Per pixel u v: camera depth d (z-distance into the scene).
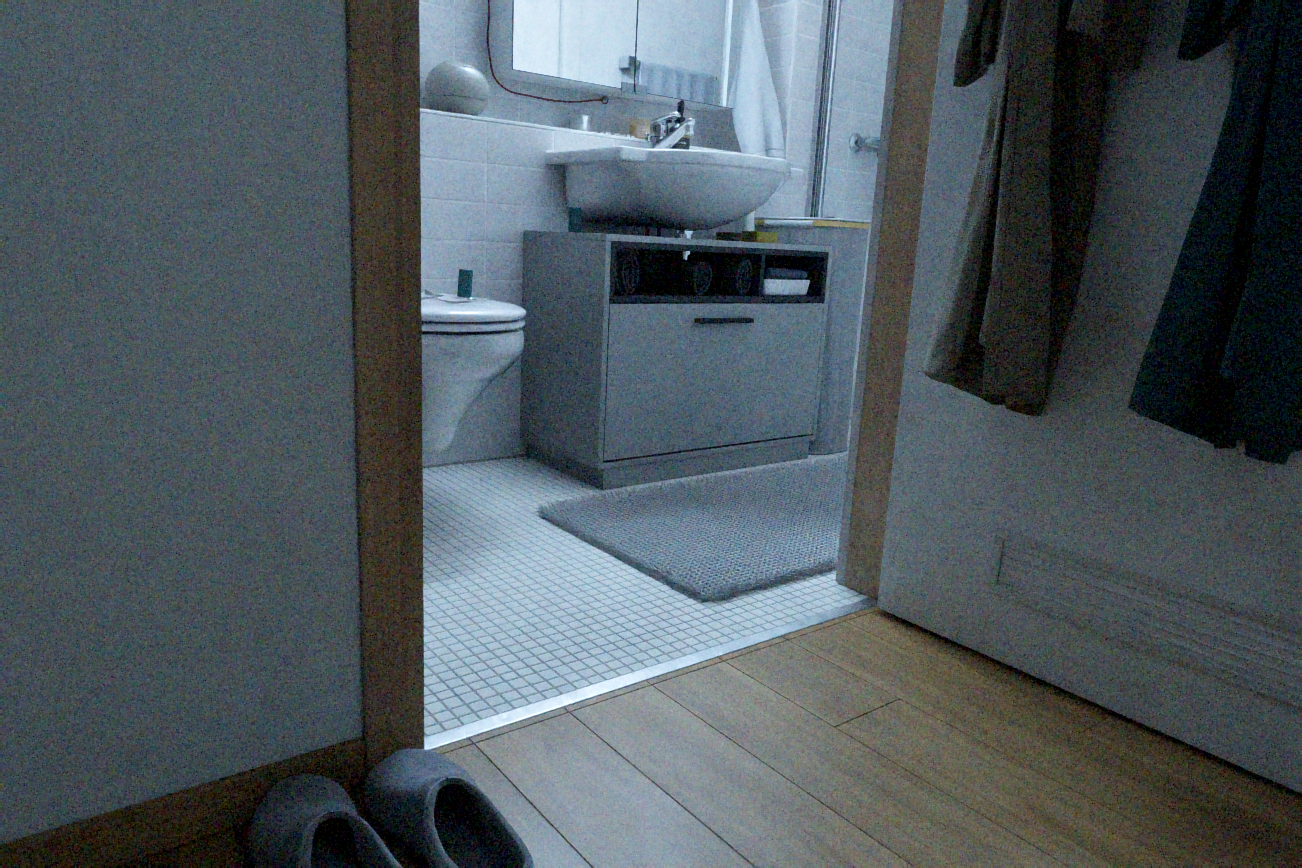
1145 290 1.163
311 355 0.889
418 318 0.950
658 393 2.286
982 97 1.321
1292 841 0.997
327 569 0.944
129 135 0.759
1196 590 1.144
